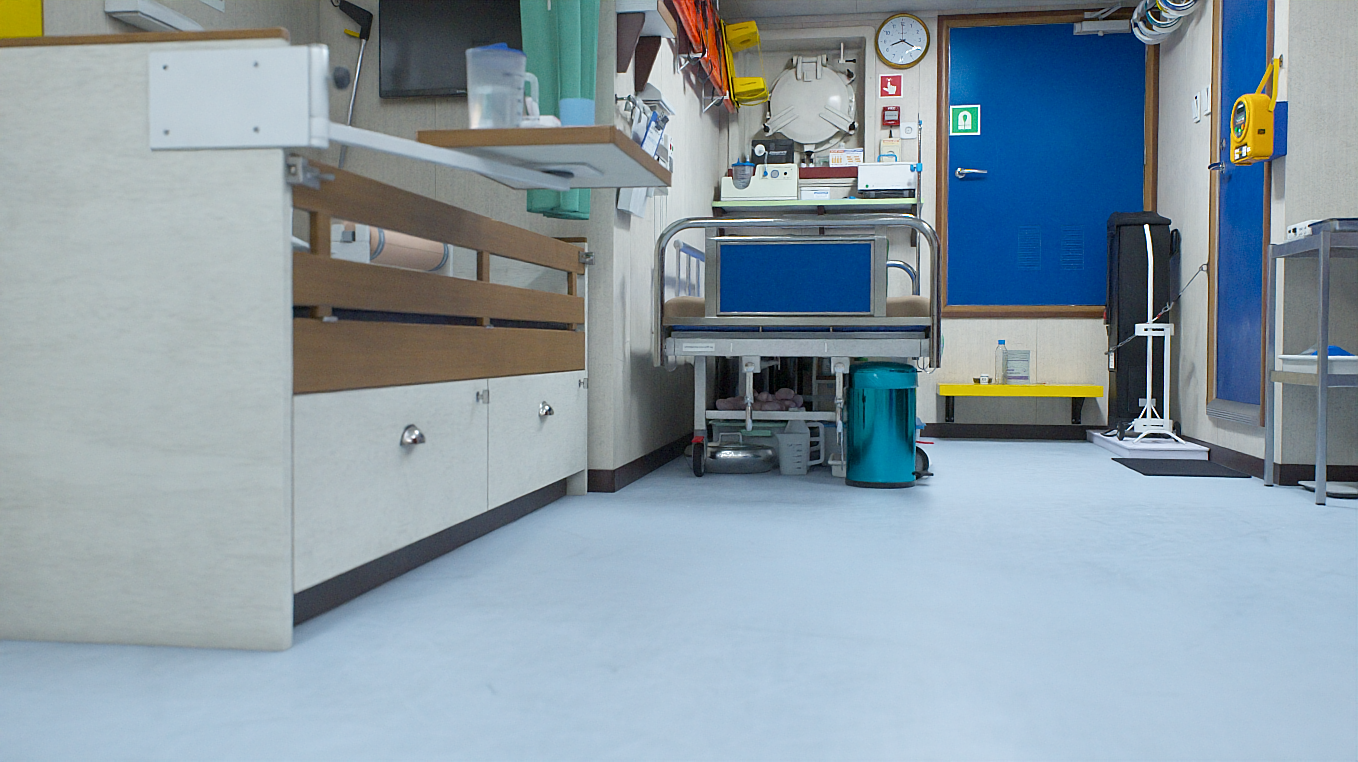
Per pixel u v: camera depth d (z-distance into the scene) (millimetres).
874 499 3804
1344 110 4181
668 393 4987
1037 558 2768
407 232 2404
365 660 1860
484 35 3926
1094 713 1608
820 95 6499
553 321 3488
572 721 1563
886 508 3597
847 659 1874
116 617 1956
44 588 1976
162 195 1928
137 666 1826
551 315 3463
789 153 6448
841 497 3850
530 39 3526
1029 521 3346
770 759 1423
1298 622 2146
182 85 1913
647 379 4529
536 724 1550
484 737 1499
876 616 2171
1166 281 5585
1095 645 1971
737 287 4112
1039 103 6238
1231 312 4873
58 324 1962
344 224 2880
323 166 2037
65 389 1963
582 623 2108
